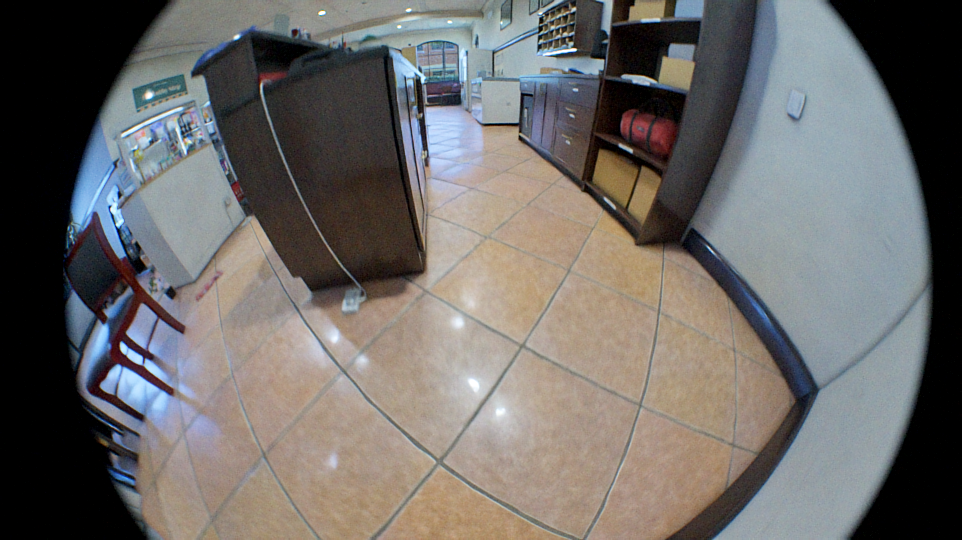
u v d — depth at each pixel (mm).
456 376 702
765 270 714
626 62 953
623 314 876
